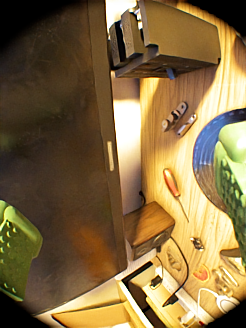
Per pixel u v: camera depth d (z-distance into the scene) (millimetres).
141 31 162
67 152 161
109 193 213
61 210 183
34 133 137
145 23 141
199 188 334
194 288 446
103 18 127
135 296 978
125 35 170
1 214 63
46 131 143
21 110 125
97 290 695
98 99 157
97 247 242
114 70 231
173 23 155
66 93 140
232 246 296
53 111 140
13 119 124
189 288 470
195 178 336
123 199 553
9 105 118
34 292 206
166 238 444
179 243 453
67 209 187
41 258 191
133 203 591
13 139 129
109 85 157
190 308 440
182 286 504
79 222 204
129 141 473
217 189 60
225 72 219
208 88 252
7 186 140
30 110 129
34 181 153
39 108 132
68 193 179
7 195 143
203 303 424
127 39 169
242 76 200
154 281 543
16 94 118
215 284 362
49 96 133
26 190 152
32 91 124
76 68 136
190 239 401
